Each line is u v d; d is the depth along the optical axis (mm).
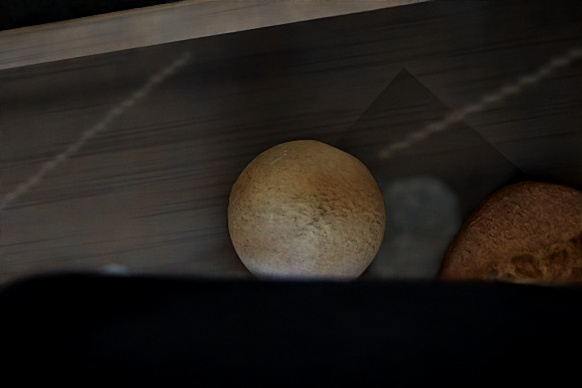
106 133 257
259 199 227
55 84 259
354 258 228
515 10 249
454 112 250
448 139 250
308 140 237
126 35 258
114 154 257
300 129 253
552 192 241
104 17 259
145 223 256
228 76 255
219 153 255
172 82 256
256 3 255
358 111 252
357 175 230
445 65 250
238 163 254
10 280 259
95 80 258
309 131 253
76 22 259
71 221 258
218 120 255
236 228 231
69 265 257
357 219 226
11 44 260
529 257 240
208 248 254
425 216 249
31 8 1189
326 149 232
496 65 249
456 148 249
